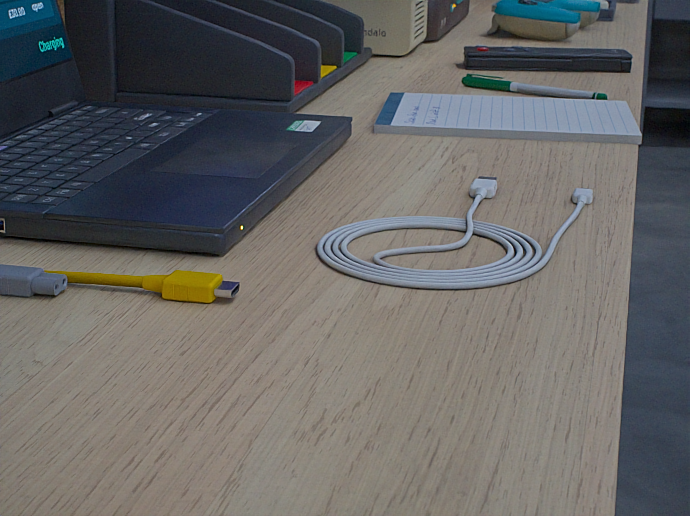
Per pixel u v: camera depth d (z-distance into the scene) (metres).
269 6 1.250
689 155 4.408
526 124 1.043
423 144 0.998
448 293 0.663
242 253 0.723
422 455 0.485
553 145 1.002
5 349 0.580
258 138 0.923
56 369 0.559
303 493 0.455
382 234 0.763
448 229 0.773
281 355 0.578
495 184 0.852
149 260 0.708
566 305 0.648
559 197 0.851
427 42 1.529
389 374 0.559
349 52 1.334
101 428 0.503
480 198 0.827
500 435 0.503
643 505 2.034
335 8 1.330
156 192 0.775
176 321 0.618
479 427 0.509
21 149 0.880
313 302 0.647
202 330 0.607
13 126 0.931
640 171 4.175
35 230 0.732
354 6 1.403
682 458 2.195
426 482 0.464
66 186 0.786
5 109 0.924
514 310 0.640
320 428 0.506
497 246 0.743
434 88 1.234
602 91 1.233
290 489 0.458
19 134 0.930
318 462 0.478
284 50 1.165
